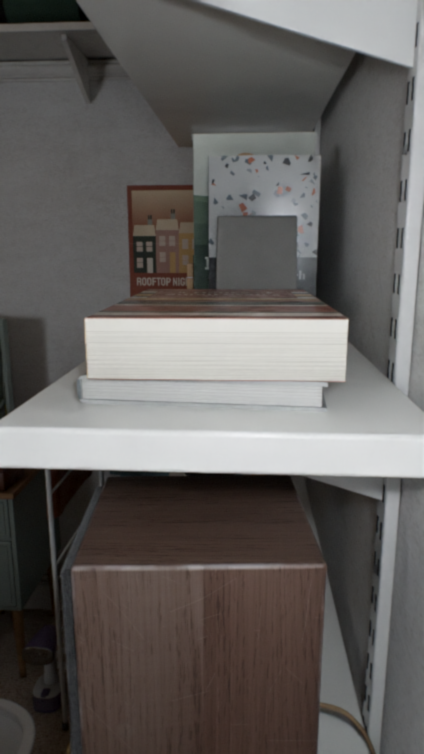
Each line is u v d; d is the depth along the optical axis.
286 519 0.396
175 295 0.484
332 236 0.810
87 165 2.101
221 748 0.367
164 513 0.405
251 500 0.425
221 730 0.364
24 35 1.781
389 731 0.460
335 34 0.375
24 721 1.458
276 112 0.825
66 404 0.352
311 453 0.298
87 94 2.005
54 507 1.792
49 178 2.120
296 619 0.347
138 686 0.356
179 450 0.303
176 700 0.359
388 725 0.463
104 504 0.419
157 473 2.265
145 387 0.350
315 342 0.329
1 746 1.490
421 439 0.293
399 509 0.439
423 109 0.371
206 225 0.737
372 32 0.373
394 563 0.446
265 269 0.630
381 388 0.391
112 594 0.341
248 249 0.633
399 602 0.435
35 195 2.138
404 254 0.393
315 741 0.368
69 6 1.770
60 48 1.898
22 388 2.313
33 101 2.064
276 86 0.692
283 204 0.663
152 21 0.493
